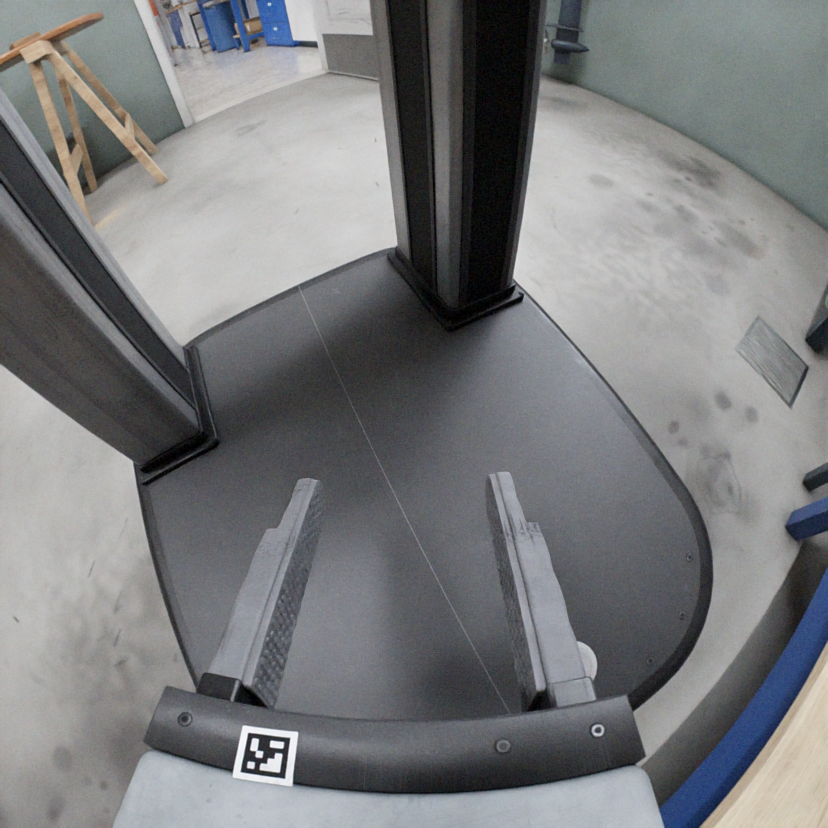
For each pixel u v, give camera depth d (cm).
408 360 38.6
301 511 17.4
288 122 138.1
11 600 51.0
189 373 37.7
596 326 73.2
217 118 159.4
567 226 88.9
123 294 26.7
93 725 40.9
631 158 110.2
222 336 42.1
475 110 21.4
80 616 50.7
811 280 80.2
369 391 37.2
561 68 154.5
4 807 30.4
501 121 22.9
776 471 55.2
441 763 6.7
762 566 47.7
